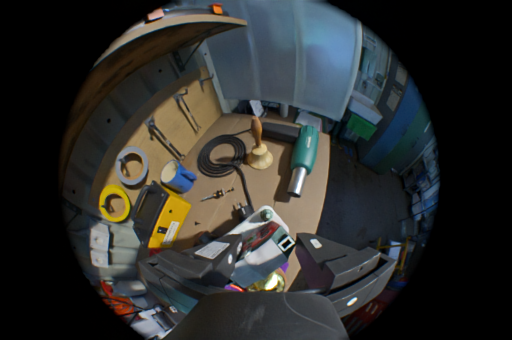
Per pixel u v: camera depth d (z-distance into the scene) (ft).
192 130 1.329
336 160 4.105
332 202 3.385
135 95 0.473
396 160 1.823
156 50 0.223
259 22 0.737
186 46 0.513
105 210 0.372
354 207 3.062
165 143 1.028
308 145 0.891
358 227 2.663
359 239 2.428
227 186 1.096
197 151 1.394
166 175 1.004
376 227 2.315
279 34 0.871
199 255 0.204
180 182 0.965
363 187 3.285
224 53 1.054
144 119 0.673
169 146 1.095
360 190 3.273
